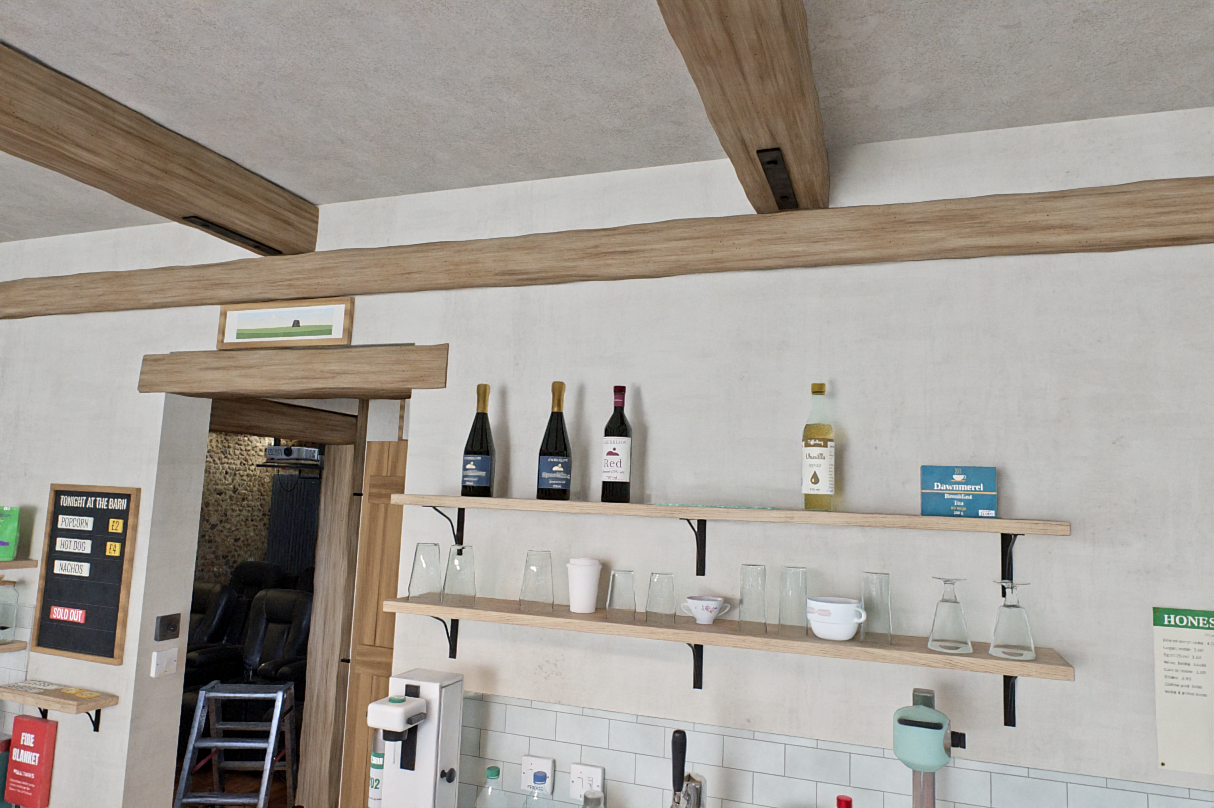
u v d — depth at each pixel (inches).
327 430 140.53
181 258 108.45
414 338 93.38
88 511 107.62
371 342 95.46
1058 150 71.82
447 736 74.59
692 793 65.04
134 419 107.52
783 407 77.39
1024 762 66.43
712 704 75.98
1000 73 64.41
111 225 112.39
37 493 112.32
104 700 99.96
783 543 75.69
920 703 62.39
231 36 63.39
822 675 72.90
